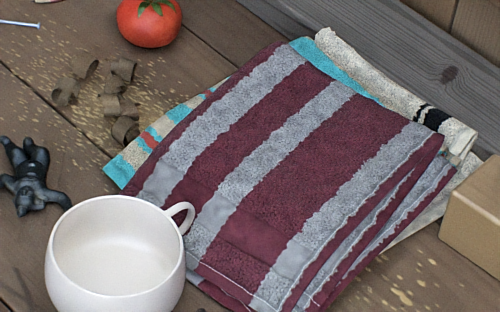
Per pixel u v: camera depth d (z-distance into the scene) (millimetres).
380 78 1204
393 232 1106
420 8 1297
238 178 1104
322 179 1112
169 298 1025
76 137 1181
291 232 1073
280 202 1090
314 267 1059
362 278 1106
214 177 1105
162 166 1115
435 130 1185
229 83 1165
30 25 1266
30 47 1251
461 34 1274
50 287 1027
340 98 1178
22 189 1110
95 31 1274
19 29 1266
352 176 1117
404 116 1183
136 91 1226
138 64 1250
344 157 1131
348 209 1093
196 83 1240
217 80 1246
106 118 1200
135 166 1142
